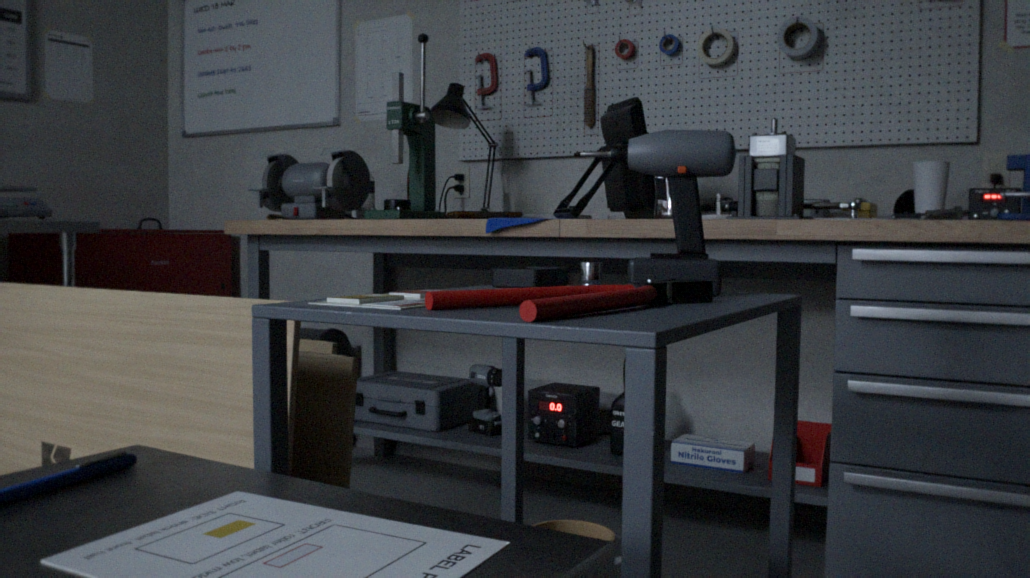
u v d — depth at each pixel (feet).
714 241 6.594
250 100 12.150
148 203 12.874
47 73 11.383
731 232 6.343
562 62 9.643
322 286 11.693
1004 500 5.565
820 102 8.287
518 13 9.888
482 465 10.515
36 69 11.248
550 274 3.600
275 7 11.828
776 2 8.442
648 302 2.732
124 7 12.347
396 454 11.111
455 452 10.725
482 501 9.181
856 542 6.160
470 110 9.453
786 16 8.401
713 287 3.154
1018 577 5.638
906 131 7.915
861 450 6.114
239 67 12.230
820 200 7.910
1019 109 7.508
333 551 1.582
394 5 10.860
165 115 13.062
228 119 12.390
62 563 1.490
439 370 10.795
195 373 3.672
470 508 8.939
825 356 8.467
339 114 11.353
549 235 7.096
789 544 3.358
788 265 8.395
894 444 6.001
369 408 9.733
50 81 11.427
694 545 7.898
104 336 3.999
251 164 12.254
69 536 1.636
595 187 7.396
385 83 10.988
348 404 3.712
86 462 2.014
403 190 10.932
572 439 8.728
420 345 10.922
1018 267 5.559
